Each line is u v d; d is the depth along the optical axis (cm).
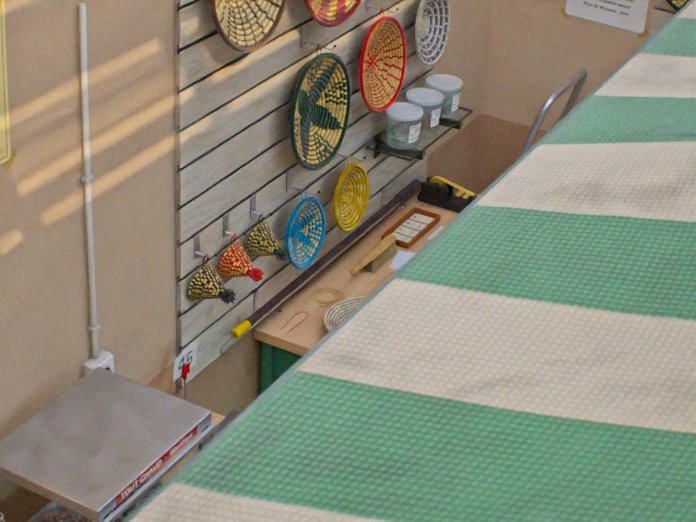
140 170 335.5
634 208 92.7
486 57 517.8
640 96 113.9
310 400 75.7
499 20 509.2
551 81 509.0
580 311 81.9
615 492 63.2
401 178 473.6
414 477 67.2
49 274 314.3
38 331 316.5
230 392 411.0
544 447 68.5
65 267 319.2
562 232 91.6
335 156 423.6
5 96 282.0
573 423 70.4
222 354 385.4
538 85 512.3
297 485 67.9
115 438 302.4
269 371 417.5
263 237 386.4
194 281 364.6
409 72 454.4
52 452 296.8
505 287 85.8
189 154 349.2
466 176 534.4
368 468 68.6
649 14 479.1
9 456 294.6
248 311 402.0
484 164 538.0
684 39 127.9
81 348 334.3
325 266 439.8
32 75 288.4
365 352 80.1
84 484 288.2
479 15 500.0
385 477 67.5
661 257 86.4
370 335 81.9
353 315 85.0
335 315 412.4
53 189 306.6
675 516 60.1
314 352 81.2
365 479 67.5
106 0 303.5
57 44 292.8
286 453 70.9
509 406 73.0
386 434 71.6
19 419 319.2
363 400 75.2
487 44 515.1
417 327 82.3
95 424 306.4
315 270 420.9
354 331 82.5
